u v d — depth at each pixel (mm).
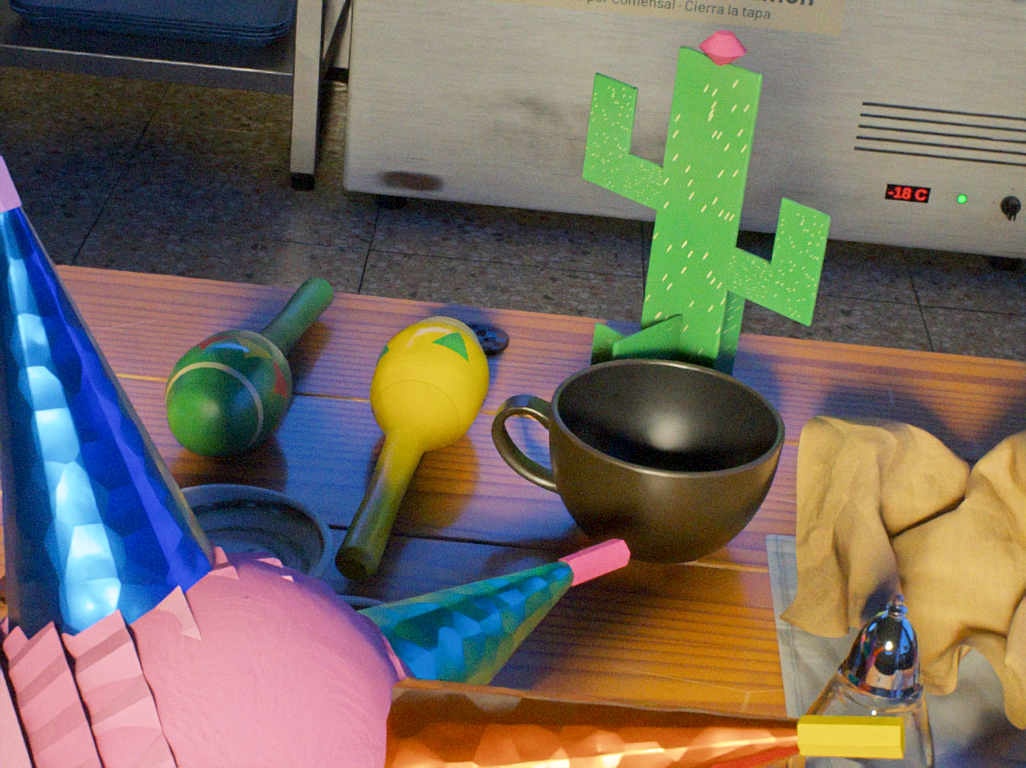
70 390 615
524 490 1004
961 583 914
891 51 2878
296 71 3026
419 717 623
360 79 2942
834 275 3016
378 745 615
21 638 626
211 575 635
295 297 1114
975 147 2938
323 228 3008
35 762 594
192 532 636
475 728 619
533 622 774
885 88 2905
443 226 3051
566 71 2919
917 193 2979
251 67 3038
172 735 587
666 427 1007
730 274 1025
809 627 916
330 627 630
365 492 951
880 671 751
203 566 635
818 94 2915
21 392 615
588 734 615
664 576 947
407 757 616
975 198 2979
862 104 2916
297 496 981
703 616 921
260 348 1000
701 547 934
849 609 872
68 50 3035
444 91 2944
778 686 880
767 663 894
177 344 1106
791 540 983
